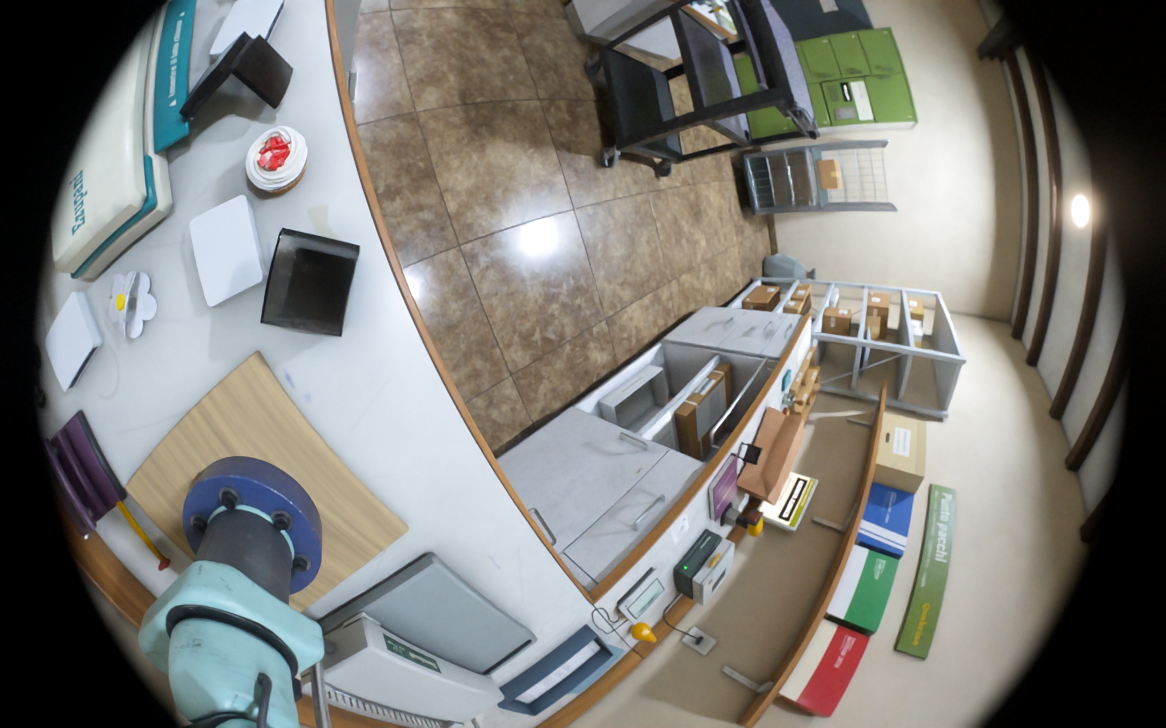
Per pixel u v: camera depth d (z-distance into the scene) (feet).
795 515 3.571
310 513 0.749
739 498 3.917
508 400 4.688
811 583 2.827
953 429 3.306
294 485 0.750
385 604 0.951
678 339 6.020
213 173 0.453
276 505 0.632
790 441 3.359
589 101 4.618
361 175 0.822
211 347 0.573
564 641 1.978
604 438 4.080
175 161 0.321
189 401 0.517
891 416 3.722
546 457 4.051
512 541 1.496
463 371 4.164
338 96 0.673
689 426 4.502
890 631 1.639
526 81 3.816
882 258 7.536
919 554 2.190
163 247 0.379
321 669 0.522
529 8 3.390
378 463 1.027
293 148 0.556
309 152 0.677
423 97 2.989
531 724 2.009
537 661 1.821
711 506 3.133
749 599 3.041
